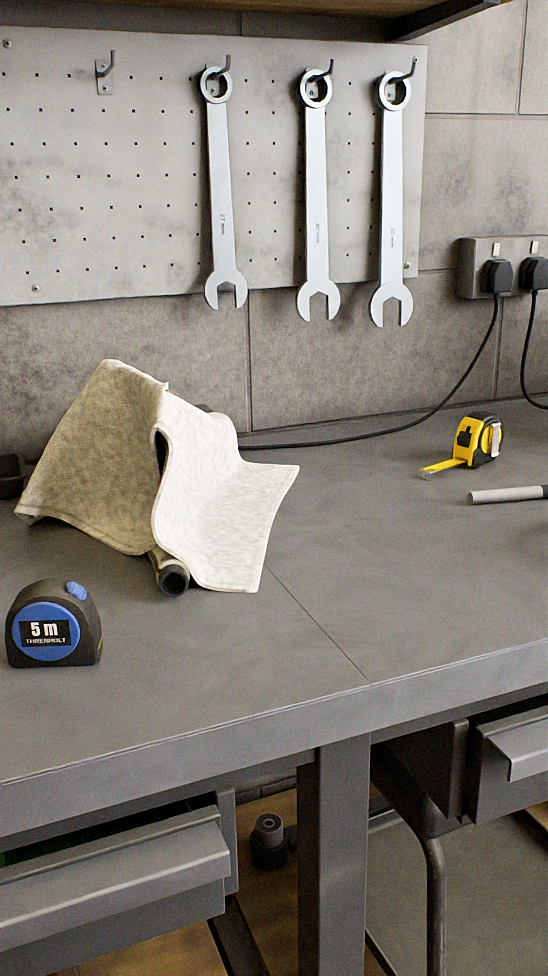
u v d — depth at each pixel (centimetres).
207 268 112.7
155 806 63.8
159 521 78.4
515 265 129.0
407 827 126.9
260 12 106.5
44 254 104.1
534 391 143.9
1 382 109.1
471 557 83.8
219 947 122.3
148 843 61.4
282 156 111.7
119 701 61.7
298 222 115.5
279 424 126.9
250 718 59.9
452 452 110.5
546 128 128.0
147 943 118.6
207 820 63.2
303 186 114.1
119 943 63.8
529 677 69.9
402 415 135.0
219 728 59.1
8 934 55.4
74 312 109.8
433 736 76.8
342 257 119.8
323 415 129.3
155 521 76.8
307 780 71.4
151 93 102.8
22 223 102.0
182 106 104.7
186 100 104.7
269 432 126.6
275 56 107.1
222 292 116.6
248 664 66.1
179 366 117.7
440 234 126.9
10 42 95.2
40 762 55.4
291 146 111.7
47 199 102.2
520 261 129.1
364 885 75.1
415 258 124.4
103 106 101.2
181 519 84.7
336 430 126.3
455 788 75.6
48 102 98.8
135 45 100.4
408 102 116.0
